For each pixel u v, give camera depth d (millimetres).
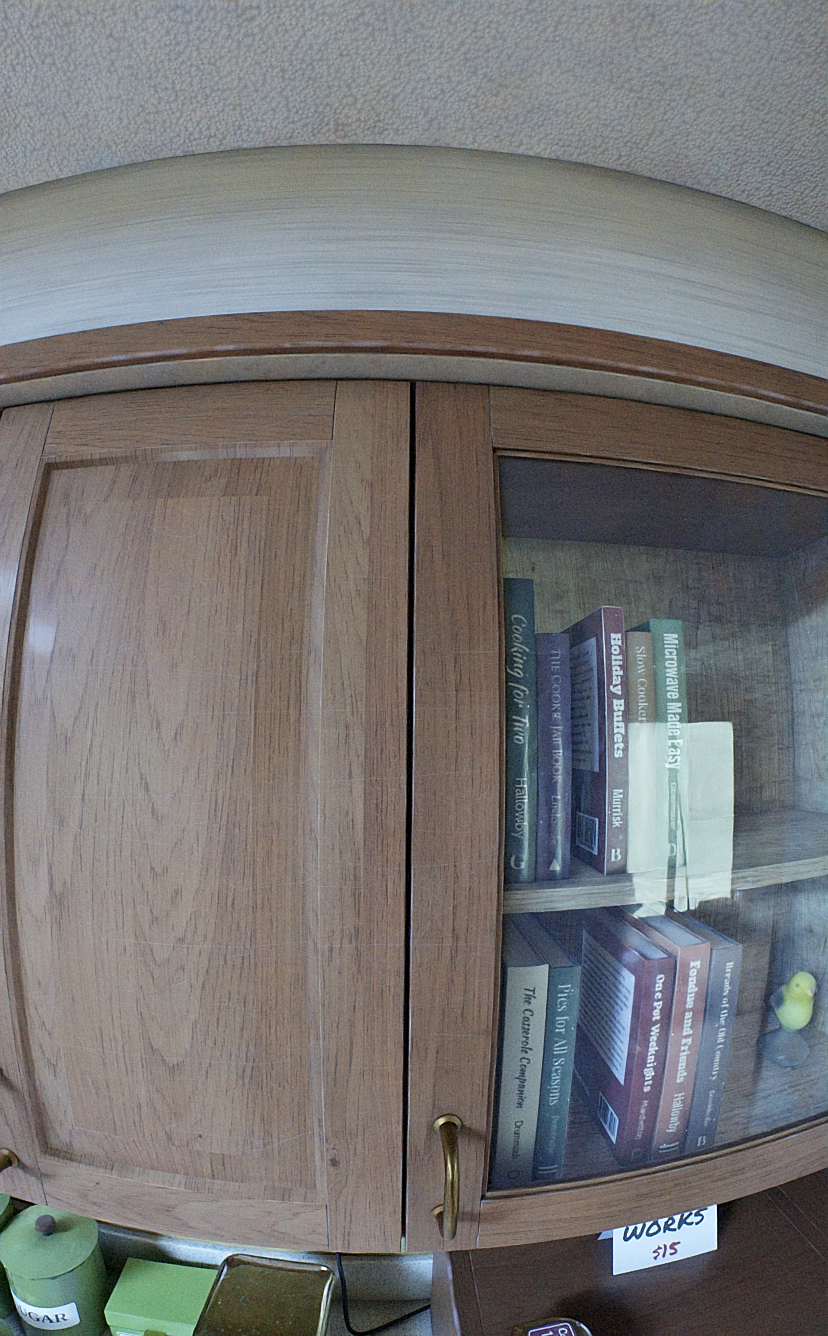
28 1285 367
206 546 377
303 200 400
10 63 269
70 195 400
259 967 336
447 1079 326
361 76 343
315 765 358
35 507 378
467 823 355
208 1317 376
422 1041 330
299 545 385
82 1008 322
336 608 373
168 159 409
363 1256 549
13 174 385
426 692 367
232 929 338
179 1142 308
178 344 358
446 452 394
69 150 376
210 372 386
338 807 353
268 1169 311
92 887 337
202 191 401
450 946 342
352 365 387
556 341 370
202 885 342
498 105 371
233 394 396
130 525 377
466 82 348
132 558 374
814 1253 316
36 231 391
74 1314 378
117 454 386
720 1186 312
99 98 328
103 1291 430
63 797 346
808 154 352
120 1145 307
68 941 330
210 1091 318
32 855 341
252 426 392
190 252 387
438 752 361
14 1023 316
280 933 343
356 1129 317
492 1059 333
